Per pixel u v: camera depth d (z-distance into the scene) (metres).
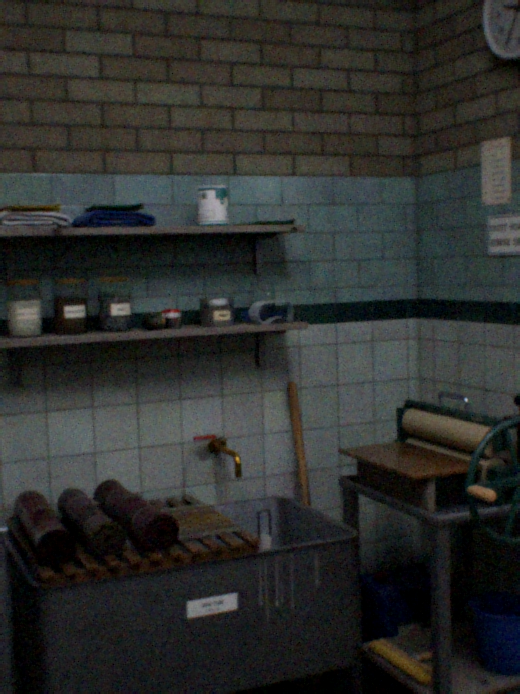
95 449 3.032
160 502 3.069
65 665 2.451
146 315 2.917
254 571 2.655
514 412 3.015
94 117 2.967
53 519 2.575
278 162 3.231
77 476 3.014
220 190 2.958
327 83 3.288
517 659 2.767
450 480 3.027
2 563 2.330
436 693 2.588
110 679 2.503
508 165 2.967
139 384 3.079
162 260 3.085
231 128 3.154
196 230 2.893
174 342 3.118
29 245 2.910
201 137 3.113
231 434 3.221
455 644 3.014
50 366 2.958
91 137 2.967
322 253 3.320
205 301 3.006
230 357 3.202
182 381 3.138
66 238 2.954
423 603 3.253
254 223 2.991
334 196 3.325
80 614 2.459
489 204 3.066
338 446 3.393
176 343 3.121
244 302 3.211
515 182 2.944
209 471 3.197
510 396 3.029
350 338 3.386
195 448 3.171
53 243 2.939
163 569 2.532
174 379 3.126
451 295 3.295
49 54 2.899
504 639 2.755
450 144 3.246
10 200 2.879
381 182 3.399
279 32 3.203
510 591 3.090
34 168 2.902
